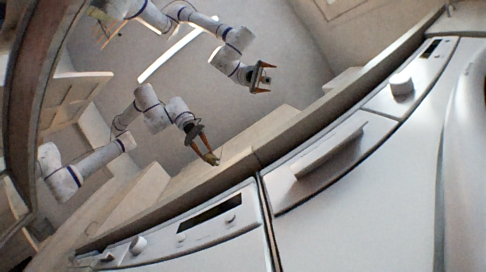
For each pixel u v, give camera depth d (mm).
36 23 209
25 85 261
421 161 101
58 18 192
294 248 136
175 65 1799
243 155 335
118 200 1029
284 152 322
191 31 1695
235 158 347
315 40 1689
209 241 211
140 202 1212
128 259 265
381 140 165
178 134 2021
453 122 62
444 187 55
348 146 201
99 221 811
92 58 1728
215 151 1646
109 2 354
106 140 1837
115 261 279
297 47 1740
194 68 1812
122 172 1819
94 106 1888
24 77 254
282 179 241
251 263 147
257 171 331
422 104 142
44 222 2649
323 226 137
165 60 1762
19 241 303
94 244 444
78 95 1125
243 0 1594
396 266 57
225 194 307
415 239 60
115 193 1544
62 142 2073
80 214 1005
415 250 53
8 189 1738
